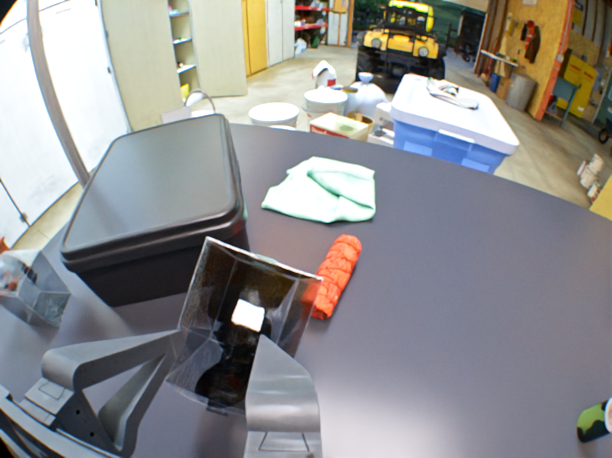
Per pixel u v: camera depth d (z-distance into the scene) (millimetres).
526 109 3697
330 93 1847
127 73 1692
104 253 212
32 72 934
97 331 247
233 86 2799
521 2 3361
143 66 1701
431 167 516
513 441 172
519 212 429
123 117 1939
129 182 280
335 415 211
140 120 2028
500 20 4571
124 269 237
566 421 169
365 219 390
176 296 293
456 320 280
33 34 163
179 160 313
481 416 199
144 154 329
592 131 4118
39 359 201
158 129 389
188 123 399
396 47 2510
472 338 263
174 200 256
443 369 240
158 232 225
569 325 259
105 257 212
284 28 3988
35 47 180
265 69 3959
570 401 185
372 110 1881
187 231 236
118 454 64
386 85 3468
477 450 174
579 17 3155
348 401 221
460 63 6967
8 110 864
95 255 209
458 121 681
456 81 4426
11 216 1105
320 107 1743
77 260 203
